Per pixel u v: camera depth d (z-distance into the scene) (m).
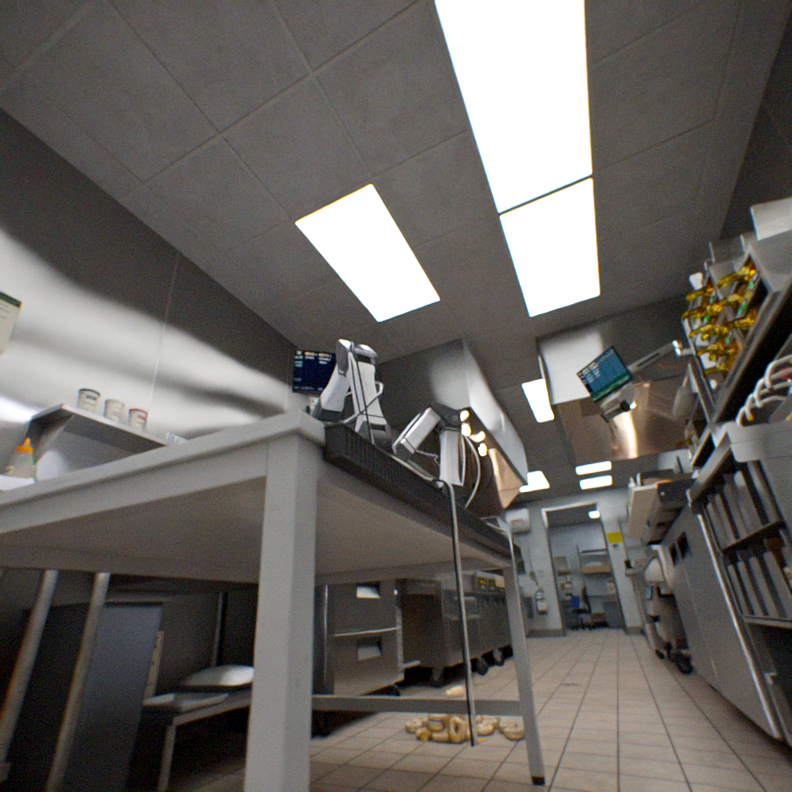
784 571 1.028
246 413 3.270
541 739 1.964
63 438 2.049
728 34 2.033
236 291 3.381
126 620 1.536
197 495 0.590
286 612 0.454
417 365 4.196
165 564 1.420
